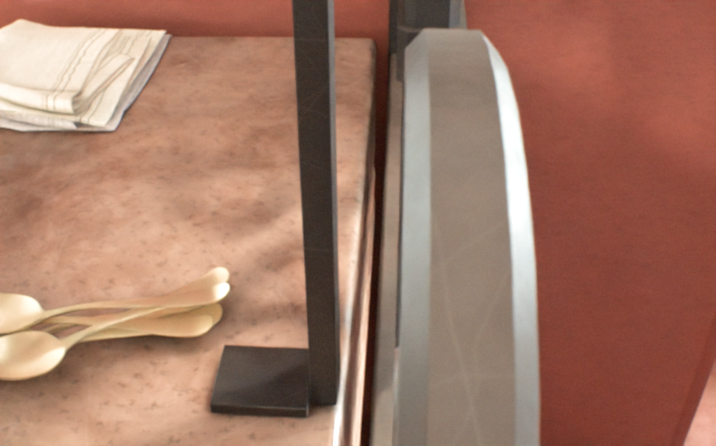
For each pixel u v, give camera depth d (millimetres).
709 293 921
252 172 562
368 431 1083
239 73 680
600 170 841
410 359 99
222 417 394
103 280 475
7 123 614
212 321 428
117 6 775
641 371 995
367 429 1081
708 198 850
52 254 494
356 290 492
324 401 397
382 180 865
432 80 125
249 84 664
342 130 605
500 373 96
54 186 552
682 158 826
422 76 129
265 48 717
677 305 934
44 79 642
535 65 782
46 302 459
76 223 519
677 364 986
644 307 938
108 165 572
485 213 106
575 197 861
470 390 95
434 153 113
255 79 671
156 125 615
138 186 551
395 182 569
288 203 533
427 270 102
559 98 799
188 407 399
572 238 891
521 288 102
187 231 511
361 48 714
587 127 815
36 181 558
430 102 121
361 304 574
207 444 381
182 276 477
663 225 873
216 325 445
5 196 544
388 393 419
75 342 408
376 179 865
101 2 773
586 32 759
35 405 398
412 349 99
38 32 718
